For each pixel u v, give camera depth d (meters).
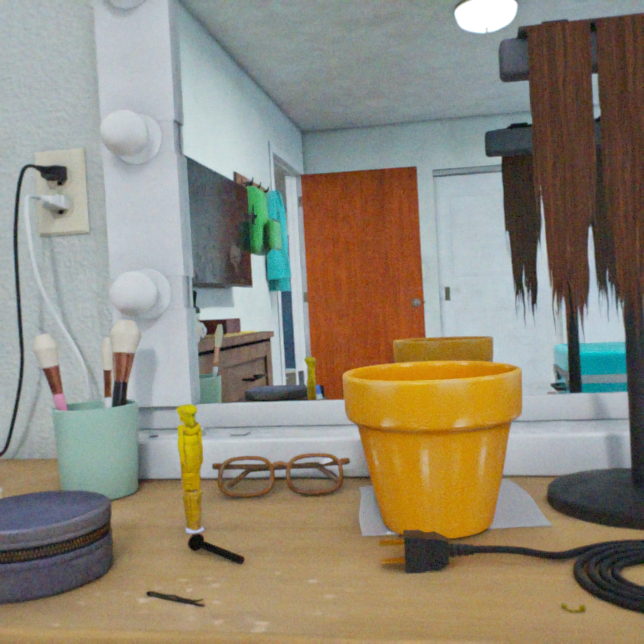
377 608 0.425
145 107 0.839
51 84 0.925
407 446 0.526
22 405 0.944
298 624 0.409
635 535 0.530
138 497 0.712
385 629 0.398
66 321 0.930
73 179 0.918
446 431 0.513
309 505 0.653
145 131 0.802
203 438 0.782
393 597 0.440
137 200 0.844
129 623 0.422
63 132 0.924
